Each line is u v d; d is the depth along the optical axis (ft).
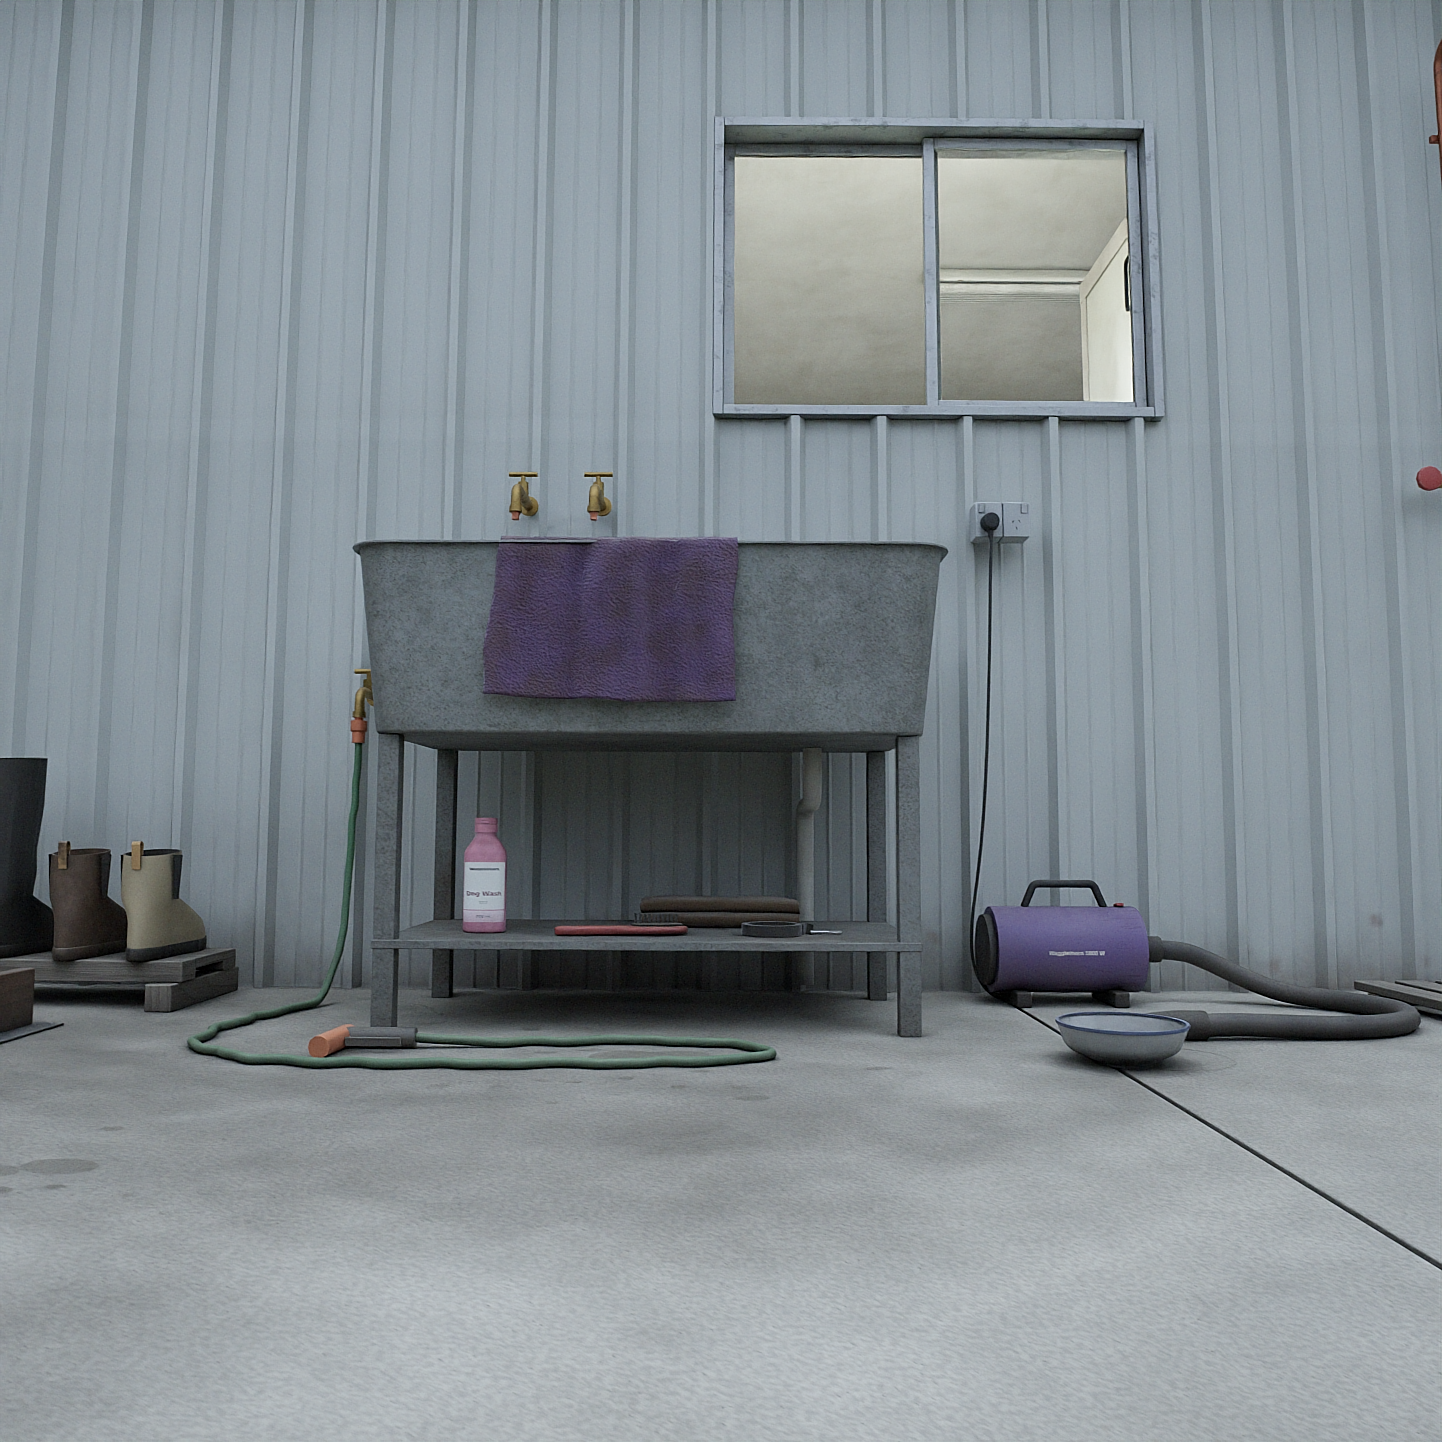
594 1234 3.309
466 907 6.945
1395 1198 3.625
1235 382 8.708
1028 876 8.381
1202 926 8.351
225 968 7.880
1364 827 8.410
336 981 8.335
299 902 8.378
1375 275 8.733
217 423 8.703
